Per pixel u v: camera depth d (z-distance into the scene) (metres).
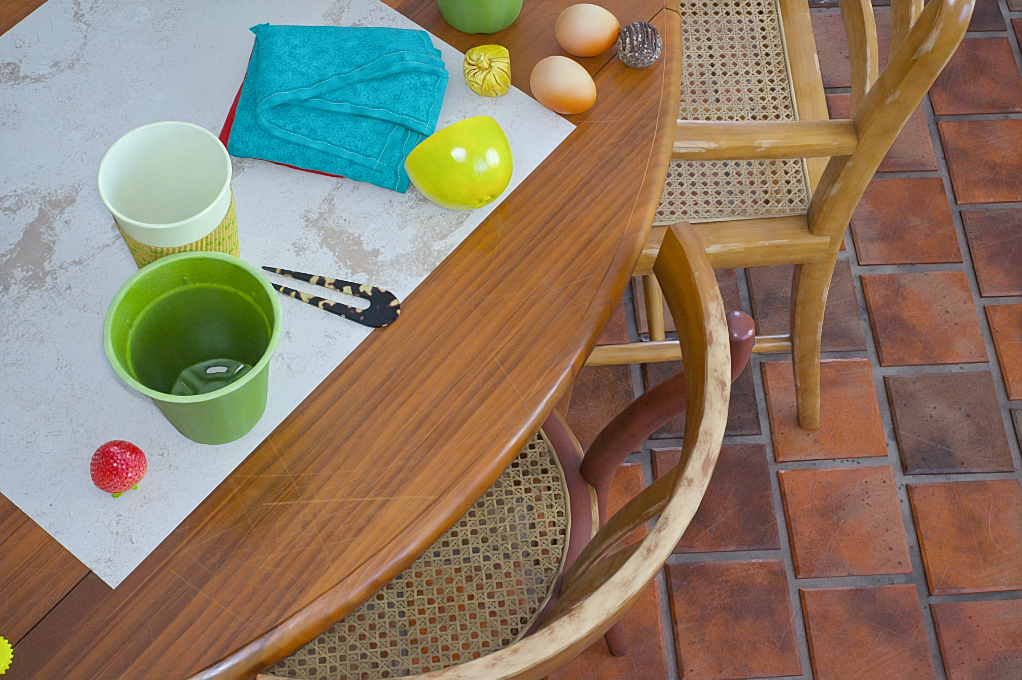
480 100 1.221
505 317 1.117
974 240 2.088
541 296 1.127
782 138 1.388
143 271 0.998
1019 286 2.051
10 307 1.109
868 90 1.465
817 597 1.814
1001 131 2.189
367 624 1.303
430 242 1.149
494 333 1.110
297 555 1.016
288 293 1.117
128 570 1.007
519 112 1.216
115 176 1.019
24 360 1.087
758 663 1.769
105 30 1.249
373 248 1.145
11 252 1.134
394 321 1.110
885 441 1.926
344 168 1.159
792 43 1.671
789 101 1.627
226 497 1.037
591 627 0.964
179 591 1.001
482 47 1.214
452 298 1.124
